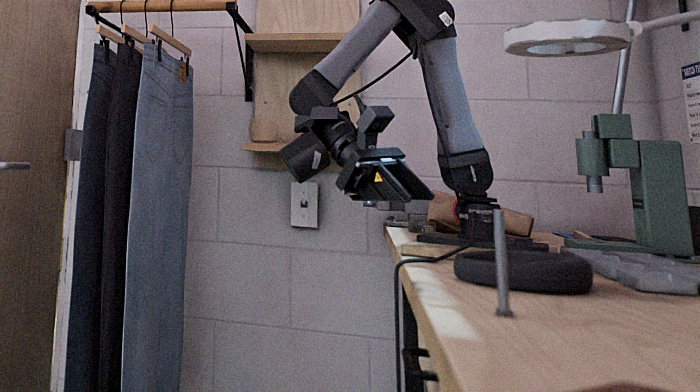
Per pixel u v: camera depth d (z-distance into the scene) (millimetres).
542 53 940
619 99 1169
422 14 1076
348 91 1767
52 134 1773
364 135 1012
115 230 1440
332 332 1664
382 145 1728
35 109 1682
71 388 1350
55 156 1789
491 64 1698
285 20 1857
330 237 1714
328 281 1693
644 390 394
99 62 1513
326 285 1692
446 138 1055
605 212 1559
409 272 833
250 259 1757
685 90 1438
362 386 1620
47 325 1728
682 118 1458
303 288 1705
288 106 1803
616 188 1563
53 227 1771
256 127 1644
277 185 1780
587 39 831
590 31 824
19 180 1597
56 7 1809
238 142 1834
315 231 1728
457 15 1747
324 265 1704
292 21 1851
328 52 1795
